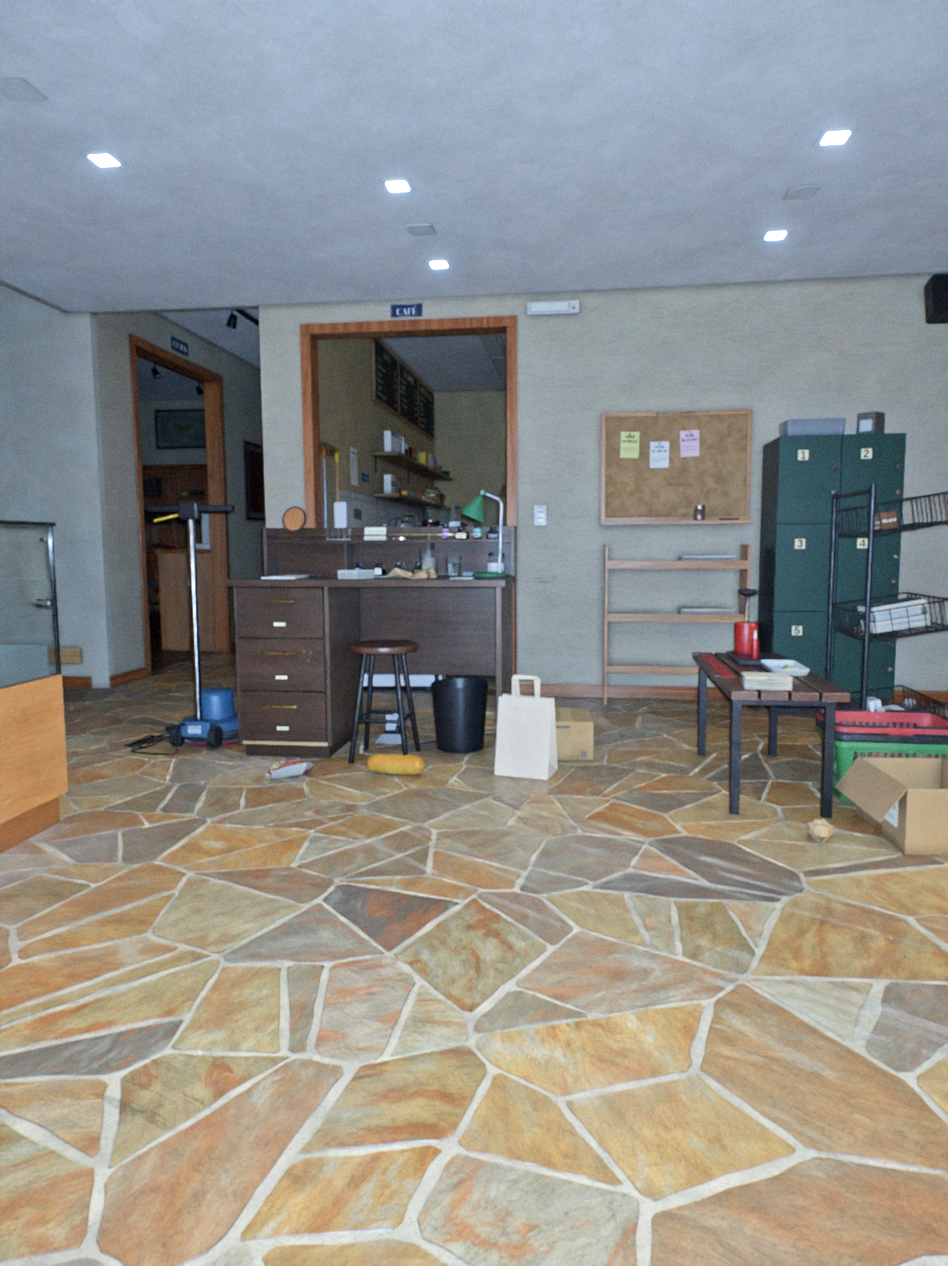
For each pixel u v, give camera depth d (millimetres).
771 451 4486
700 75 2597
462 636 3921
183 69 2554
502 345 7699
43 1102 1381
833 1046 1519
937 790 2424
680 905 2105
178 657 6870
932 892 2185
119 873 2339
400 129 2913
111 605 5406
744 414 4688
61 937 1957
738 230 3864
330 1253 1084
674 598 4860
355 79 2606
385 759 3303
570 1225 1125
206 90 2669
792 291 4610
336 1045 1525
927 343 4547
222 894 2186
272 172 3243
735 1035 1551
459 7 2265
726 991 1707
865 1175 1214
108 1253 1090
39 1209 1162
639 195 3469
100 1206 1168
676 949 1882
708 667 3215
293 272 4413
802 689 2719
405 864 2381
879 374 4594
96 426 5232
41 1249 1097
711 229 3848
